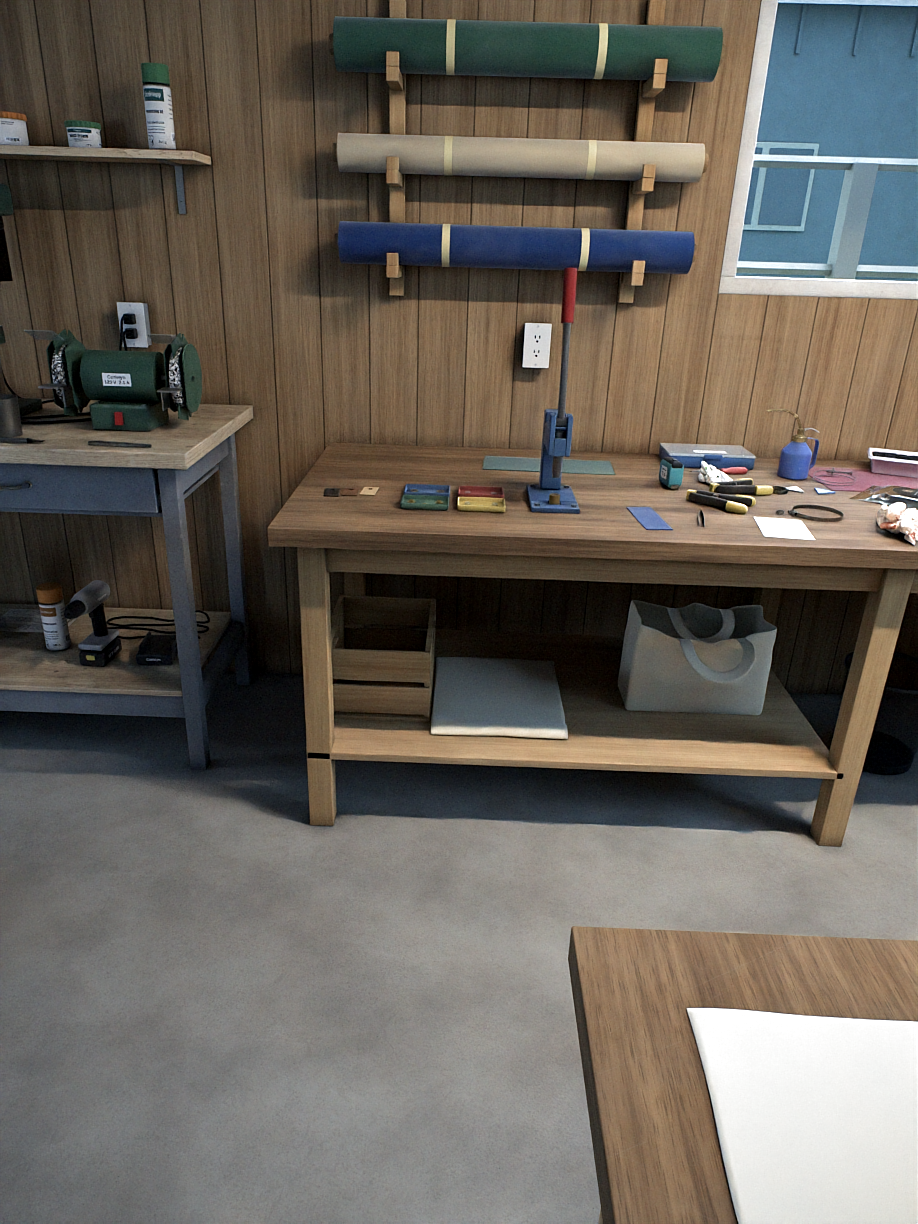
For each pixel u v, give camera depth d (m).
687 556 1.779
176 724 2.578
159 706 2.292
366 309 2.418
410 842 2.100
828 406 2.493
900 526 1.811
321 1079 1.499
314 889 1.938
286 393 2.519
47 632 2.434
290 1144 1.390
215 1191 1.318
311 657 1.955
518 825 2.174
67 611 2.227
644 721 2.239
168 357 2.109
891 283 2.363
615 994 0.688
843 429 2.518
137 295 2.419
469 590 2.759
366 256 2.250
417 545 1.785
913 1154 0.572
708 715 2.277
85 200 2.324
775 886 1.992
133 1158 1.361
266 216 2.328
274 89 2.206
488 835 2.134
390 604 2.450
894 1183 0.553
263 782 2.315
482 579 2.742
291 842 2.087
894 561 1.771
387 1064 1.530
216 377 2.506
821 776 2.048
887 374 2.452
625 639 2.336
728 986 0.699
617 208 2.296
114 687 2.272
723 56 2.061
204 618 2.701
